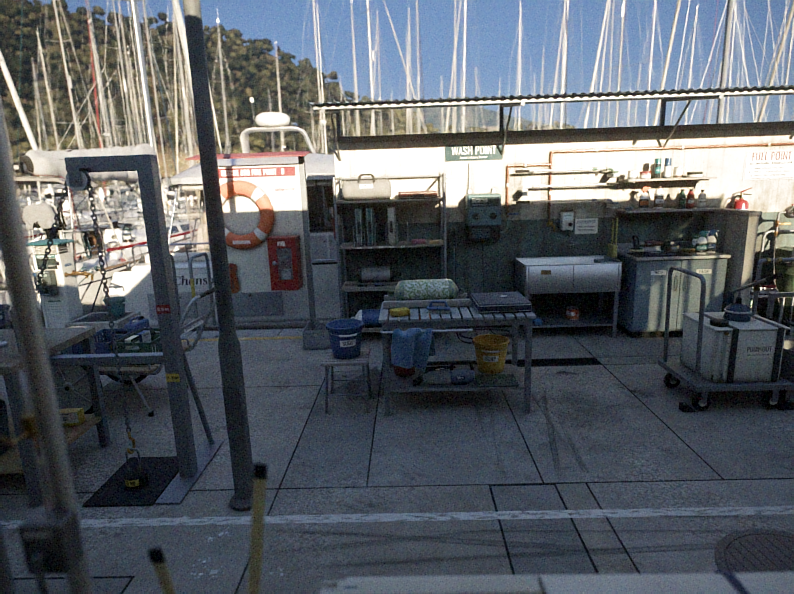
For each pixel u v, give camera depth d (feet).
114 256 31.090
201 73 7.625
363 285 17.919
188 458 10.011
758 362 11.945
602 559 7.638
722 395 13.052
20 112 54.517
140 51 42.933
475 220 17.912
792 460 10.055
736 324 12.117
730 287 17.238
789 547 7.732
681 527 8.268
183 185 26.451
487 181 18.444
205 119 7.758
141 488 9.776
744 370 11.993
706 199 18.471
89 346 10.974
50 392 3.550
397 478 9.886
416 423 12.092
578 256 18.853
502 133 18.020
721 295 17.233
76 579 3.827
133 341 13.275
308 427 12.070
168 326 9.424
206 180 7.945
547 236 18.846
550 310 19.458
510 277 19.202
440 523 8.554
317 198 31.459
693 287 17.187
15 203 3.278
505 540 8.100
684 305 17.327
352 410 12.891
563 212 18.303
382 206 18.694
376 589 3.971
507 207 18.412
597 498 9.077
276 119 28.695
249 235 18.556
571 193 18.494
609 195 18.490
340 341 12.497
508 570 7.485
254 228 18.775
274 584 7.367
